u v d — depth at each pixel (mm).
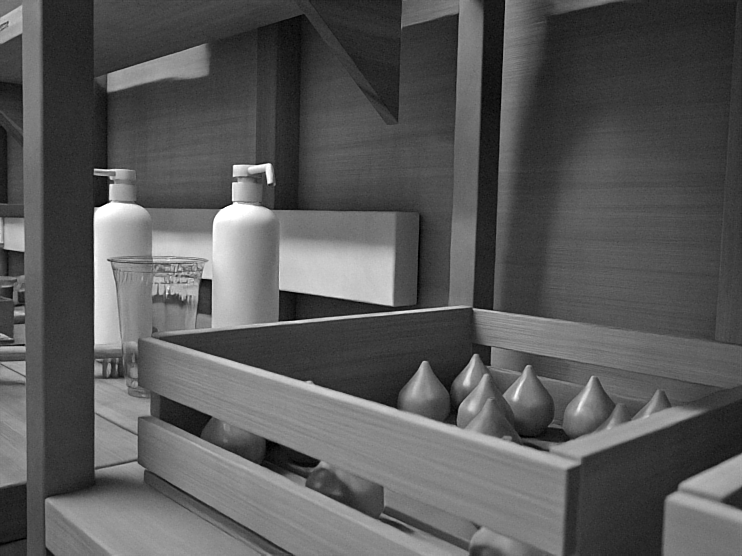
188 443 392
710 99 570
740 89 517
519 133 702
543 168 684
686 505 195
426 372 538
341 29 701
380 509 351
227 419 362
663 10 595
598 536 237
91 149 418
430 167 788
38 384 414
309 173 941
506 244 718
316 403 310
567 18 660
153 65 1243
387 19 740
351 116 878
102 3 848
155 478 431
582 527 230
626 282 627
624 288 628
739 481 207
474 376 568
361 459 290
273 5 837
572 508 225
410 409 529
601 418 489
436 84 777
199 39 1008
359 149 870
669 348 498
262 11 863
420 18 791
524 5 693
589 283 653
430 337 589
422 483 266
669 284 599
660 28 598
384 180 840
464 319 616
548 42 675
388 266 775
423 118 793
